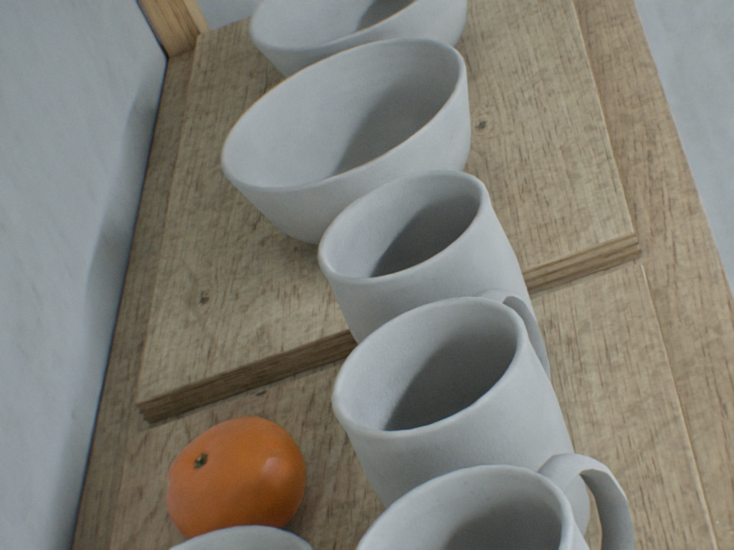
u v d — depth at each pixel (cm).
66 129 110.7
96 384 101.5
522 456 68.0
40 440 91.2
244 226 106.9
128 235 115.7
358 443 68.5
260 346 95.1
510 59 111.8
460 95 94.2
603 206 93.7
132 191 119.6
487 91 109.4
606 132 99.9
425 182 82.1
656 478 74.7
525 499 62.5
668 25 149.3
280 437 80.5
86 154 112.8
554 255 91.6
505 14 117.4
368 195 82.3
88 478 94.2
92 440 98.1
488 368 74.2
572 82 106.2
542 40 112.3
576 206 94.7
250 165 100.4
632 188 97.4
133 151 122.7
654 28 149.4
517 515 63.6
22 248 97.3
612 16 115.3
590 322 85.6
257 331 96.5
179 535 84.0
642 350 82.3
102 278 108.2
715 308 85.8
